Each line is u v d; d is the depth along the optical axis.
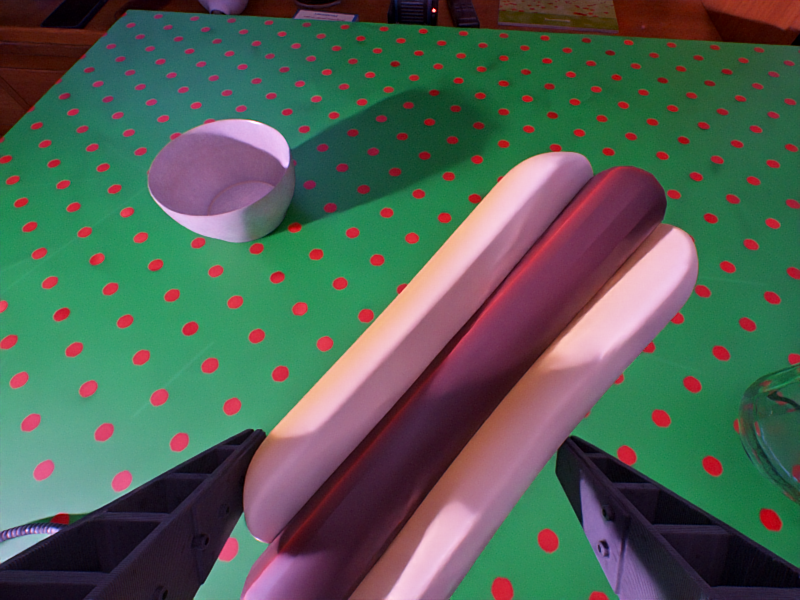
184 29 0.447
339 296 0.267
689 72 0.397
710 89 0.383
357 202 0.310
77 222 0.302
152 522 0.069
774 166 0.328
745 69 0.399
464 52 0.419
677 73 0.397
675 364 0.241
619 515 0.076
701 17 0.667
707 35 0.638
